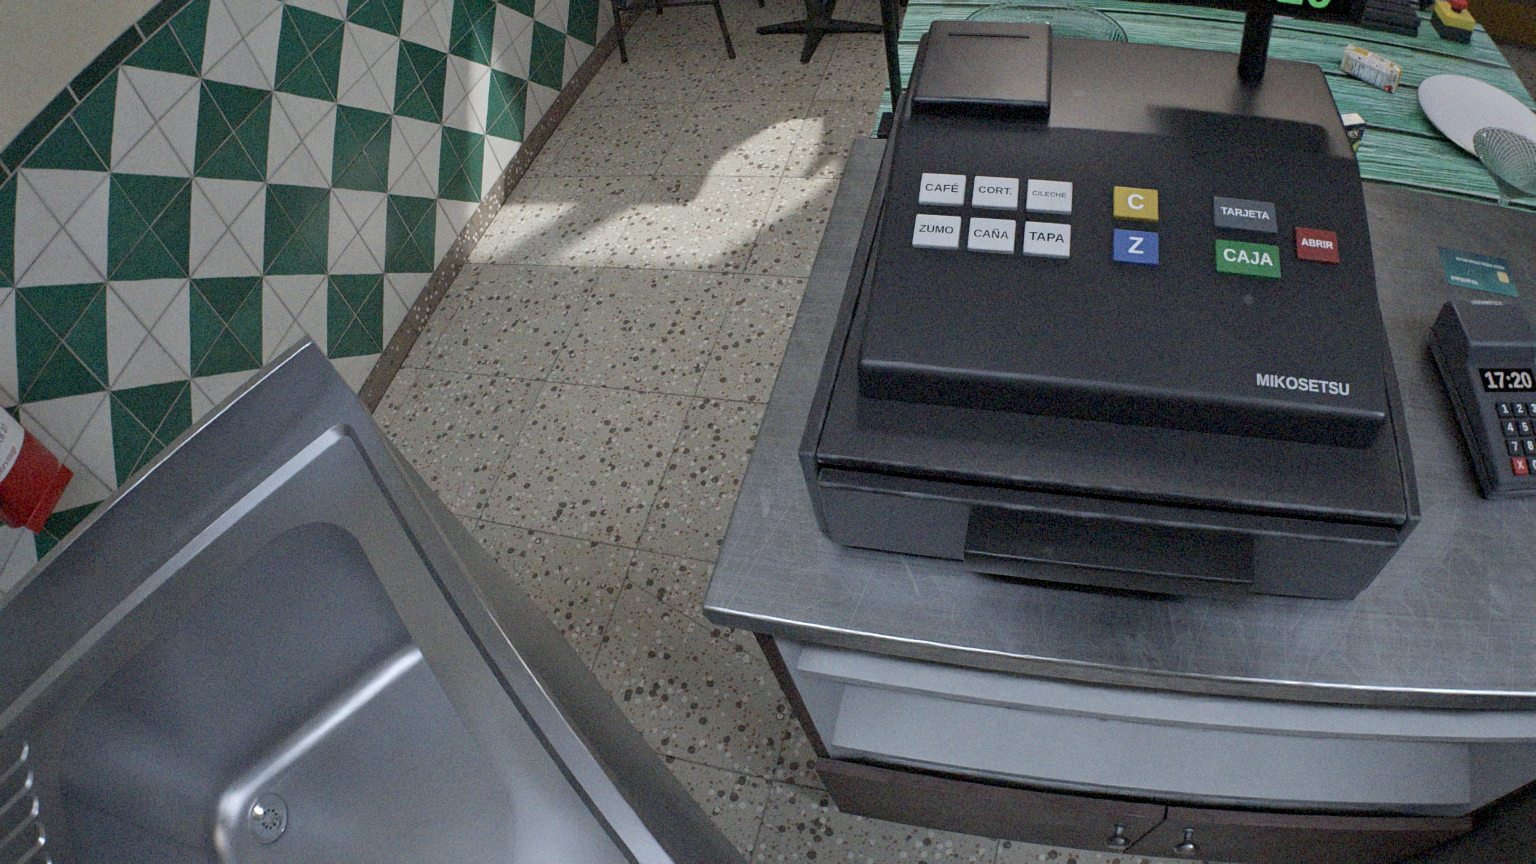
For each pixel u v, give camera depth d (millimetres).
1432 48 1219
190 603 819
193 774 916
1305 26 1296
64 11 1107
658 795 873
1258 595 530
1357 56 1154
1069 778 957
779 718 1493
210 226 1562
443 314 2333
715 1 2744
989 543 512
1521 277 641
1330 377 460
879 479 534
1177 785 920
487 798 942
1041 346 513
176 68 1394
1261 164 520
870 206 674
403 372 2219
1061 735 992
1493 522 513
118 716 800
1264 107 551
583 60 2933
